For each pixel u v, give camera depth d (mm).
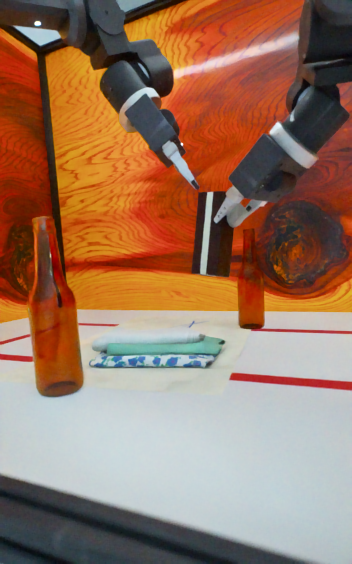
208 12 971
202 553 159
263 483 247
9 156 1091
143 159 1108
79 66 1158
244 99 962
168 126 452
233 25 949
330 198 908
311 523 209
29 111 1165
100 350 594
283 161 407
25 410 397
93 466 280
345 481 245
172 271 1118
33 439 329
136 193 1134
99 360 542
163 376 489
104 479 262
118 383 470
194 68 1006
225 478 255
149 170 1105
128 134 1118
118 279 1204
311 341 639
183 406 386
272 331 740
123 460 286
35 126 1187
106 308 1240
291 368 494
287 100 459
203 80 1000
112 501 237
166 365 523
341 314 897
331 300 939
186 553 162
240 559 152
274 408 368
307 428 322
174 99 1042
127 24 1071
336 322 798
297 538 198
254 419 345
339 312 928
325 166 903
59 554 171
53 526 177
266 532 204
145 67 496
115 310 1209
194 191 1054
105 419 363
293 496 232
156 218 1116
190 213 1068
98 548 162
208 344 569
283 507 223
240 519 215
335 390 406
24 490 207
